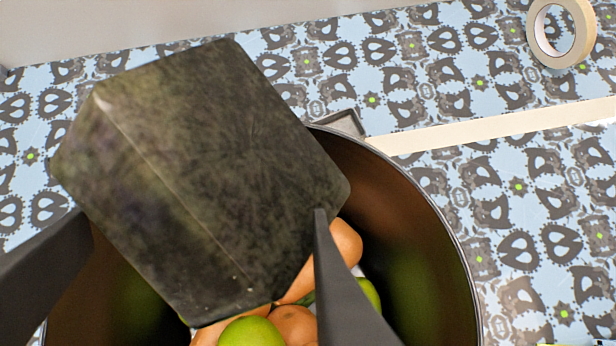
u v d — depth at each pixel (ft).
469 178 1.859
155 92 0.383
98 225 0.427
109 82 0.352
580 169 1.868
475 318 0.955
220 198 0.380
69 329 1.033
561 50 2.098
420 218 1.133
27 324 0.340
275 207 0.426
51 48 2.021
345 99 2.009
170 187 0.348
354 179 1.282
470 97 2.006
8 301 0.317
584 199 1.818
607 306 1.657
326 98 2.013
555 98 1.999
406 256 1.295
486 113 1.974
